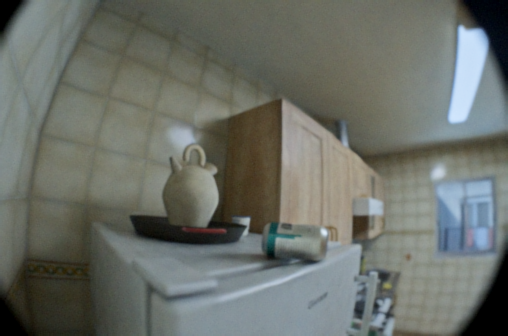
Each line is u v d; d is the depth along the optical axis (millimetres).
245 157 965
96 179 633
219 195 1012
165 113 853
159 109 834
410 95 1249
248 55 1129
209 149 1000
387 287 1699
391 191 2550
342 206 1255
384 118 1677
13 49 154
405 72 1029
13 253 294
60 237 514
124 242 360
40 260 448
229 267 286
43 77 346
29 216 449
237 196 953
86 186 604
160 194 804
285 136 857
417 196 2265
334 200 1174
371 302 420
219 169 1029
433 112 1389
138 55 772
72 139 581
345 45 945
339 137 1823
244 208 909
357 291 1742
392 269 2279
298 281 279
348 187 1383
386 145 2344
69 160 569
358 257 500
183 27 914
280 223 378
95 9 602
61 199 536
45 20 213
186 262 290
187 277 189
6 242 253
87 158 616
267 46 1043
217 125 1049
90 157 624
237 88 1180
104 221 634
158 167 811
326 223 1059
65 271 501
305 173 943
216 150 1029
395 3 606
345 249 462
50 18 230
